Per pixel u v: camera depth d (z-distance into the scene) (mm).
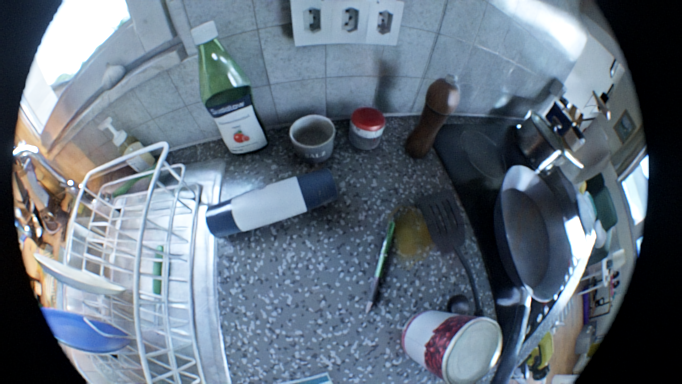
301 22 171
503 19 168
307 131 335
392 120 380
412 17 204
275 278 215
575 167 254
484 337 84
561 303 115
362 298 202
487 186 284
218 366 131
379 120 288
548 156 262
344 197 280
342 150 330
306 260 229
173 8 123
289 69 265
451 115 406
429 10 190
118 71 144
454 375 69
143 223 124
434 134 273
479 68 284
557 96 279
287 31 210
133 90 187
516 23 164
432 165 315
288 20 196
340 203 275
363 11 166
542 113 427
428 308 188
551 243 191
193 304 181
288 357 156
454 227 244
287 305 196
